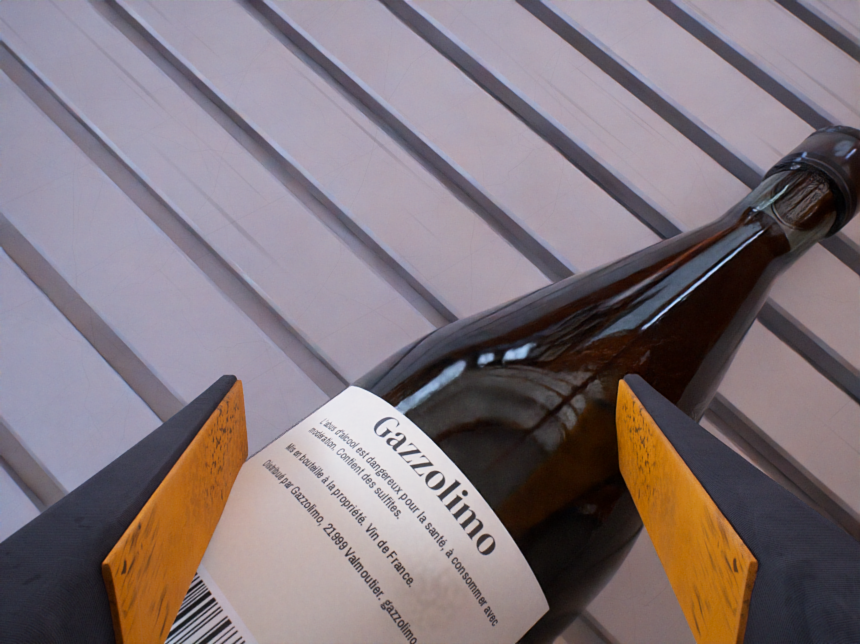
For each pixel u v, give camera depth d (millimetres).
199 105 284
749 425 246
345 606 135
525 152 275
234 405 156
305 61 296
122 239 249
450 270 256
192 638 129
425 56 287
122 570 100
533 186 270
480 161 272
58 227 249
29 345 234
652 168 277
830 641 82
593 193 271
